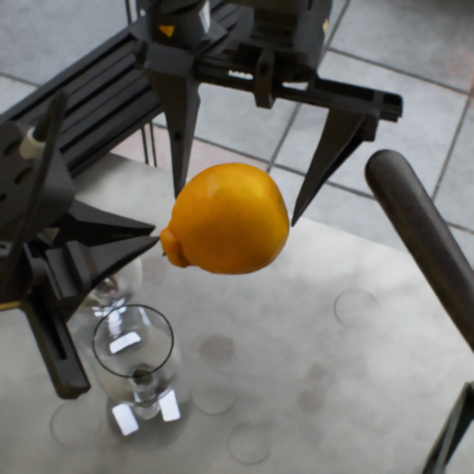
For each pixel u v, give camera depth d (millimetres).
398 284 968
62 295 564
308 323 949
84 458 886
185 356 932
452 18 2191
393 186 645
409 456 889
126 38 1067
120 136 1029
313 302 959
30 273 559
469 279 634
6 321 947
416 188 647
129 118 1018
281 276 971
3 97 2082
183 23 1008
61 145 1001
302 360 931
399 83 2107
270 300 959
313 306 957
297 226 996
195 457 888
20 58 2130
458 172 2008
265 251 649
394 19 2187
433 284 637
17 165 503
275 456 889
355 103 645
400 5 2206
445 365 930
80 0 2206
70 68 1046
